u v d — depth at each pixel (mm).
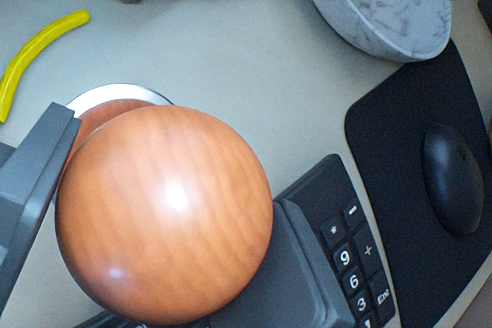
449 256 201
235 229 59
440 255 202
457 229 187
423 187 207
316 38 223
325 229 195
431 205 205
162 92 226
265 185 65
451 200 182
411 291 202
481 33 212
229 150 63
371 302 193
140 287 62
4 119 225
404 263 205
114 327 203
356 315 189
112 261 63
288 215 73
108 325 203
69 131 75
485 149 203
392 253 206
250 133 222
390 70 218
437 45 159
